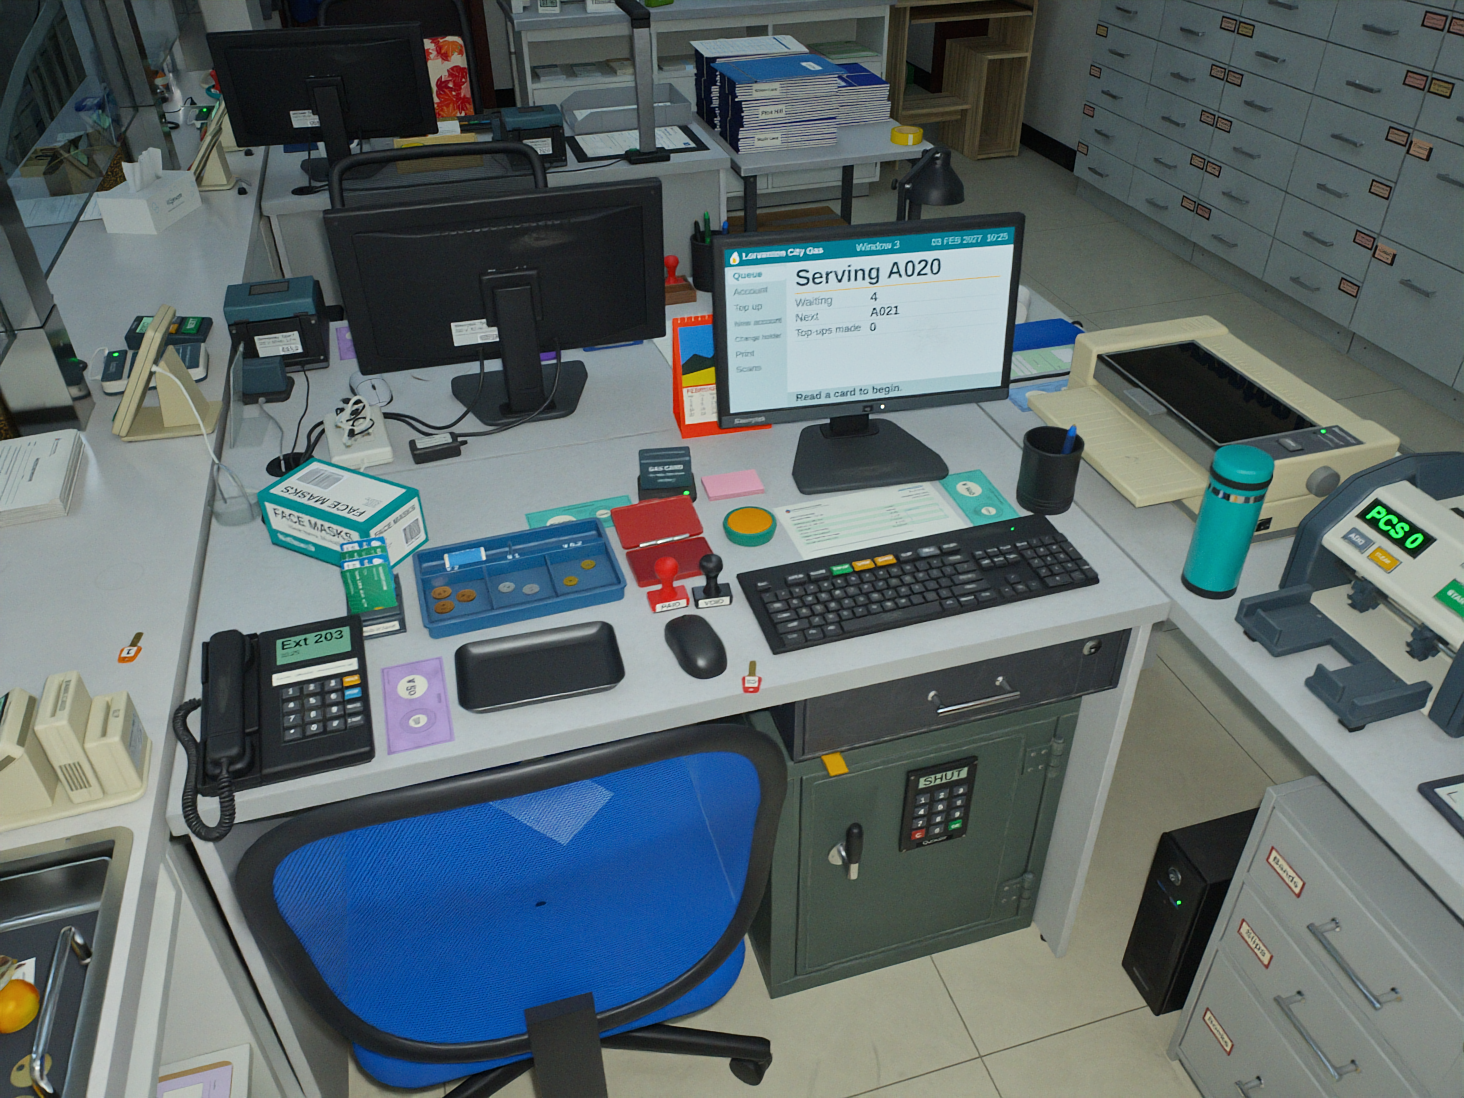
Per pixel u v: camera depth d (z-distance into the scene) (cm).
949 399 164.7
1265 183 386.1
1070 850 173.5
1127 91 449.6
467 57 381.4
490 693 128.1
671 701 127.3
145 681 128.1
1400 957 121.6
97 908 111.9
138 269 231.2
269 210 271.5
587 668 131.4
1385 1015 125.3
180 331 201.0
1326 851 130.1
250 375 184.7
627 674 131.1
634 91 337.3
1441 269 325.1
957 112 547.2
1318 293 371.7
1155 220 451.8
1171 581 144.5
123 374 185.7
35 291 165.2
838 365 158.9
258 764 117.4
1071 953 187.4
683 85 450.0
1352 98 344.8
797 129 309.2
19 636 134.9
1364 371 359.0
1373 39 333.7
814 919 172.1
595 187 168.7
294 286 193.2
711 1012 179.3
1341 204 356.0
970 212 485.6
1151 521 155.6
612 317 180.8
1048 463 152.2
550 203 168.1
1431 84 317.6
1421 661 126.9
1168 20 418.9
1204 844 164.0
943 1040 175.0
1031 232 464.8
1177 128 424.6
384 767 119.5
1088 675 146.9
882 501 160.4
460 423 180.6
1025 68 527.1
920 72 661.7
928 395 163.9
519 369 176.3
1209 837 165.0
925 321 158.1
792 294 152.6
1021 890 183.2
